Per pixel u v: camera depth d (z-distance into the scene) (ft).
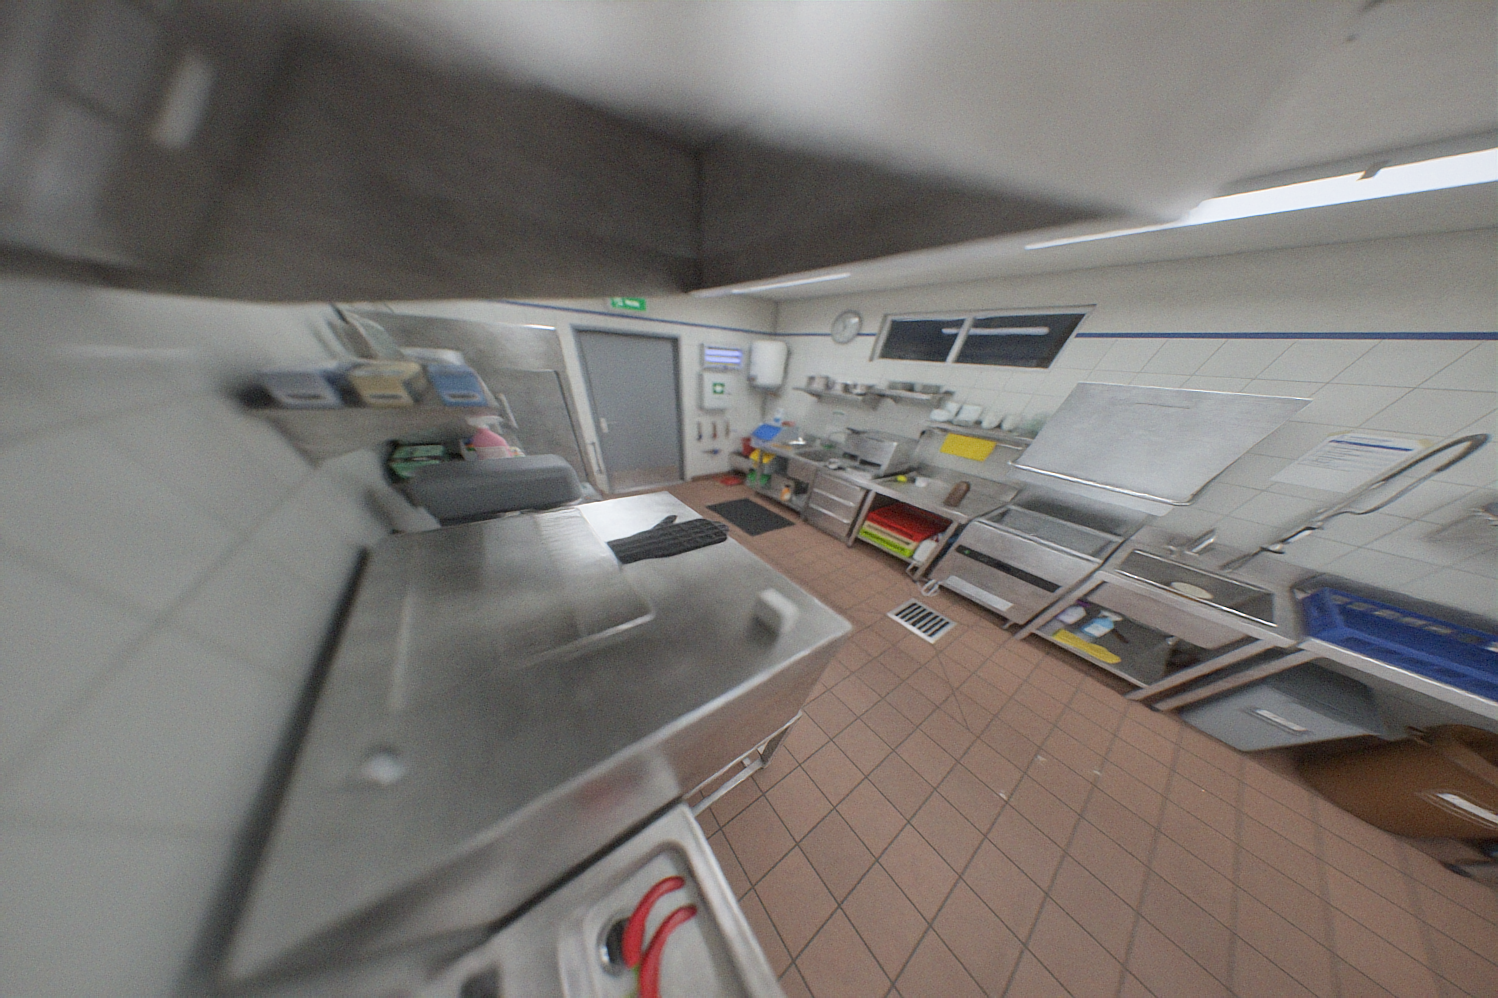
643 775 1.474
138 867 0.775
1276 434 5.035
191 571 1.177
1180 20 0.448
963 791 4.469
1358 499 4.723
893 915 3.417
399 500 3.390
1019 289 6.653
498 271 1.872
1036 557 6.268
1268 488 5.260
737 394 12.919
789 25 0.257
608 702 1.381
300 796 1.041
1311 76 2.044
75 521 0.941
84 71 0.809
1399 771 4.204
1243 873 3.899
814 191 1.558
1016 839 4.044
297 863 0.911
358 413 1.994
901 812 4.212
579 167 1.791
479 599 1.871
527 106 1.585
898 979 3.062
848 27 0.276
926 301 7.987
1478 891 3.894
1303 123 2.400
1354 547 4.878
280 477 1.839
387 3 0.176
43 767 0.714
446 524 2.978
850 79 0.298
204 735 1.004
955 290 7.468
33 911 0.633
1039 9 0.345
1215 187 0.809
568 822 1.319
